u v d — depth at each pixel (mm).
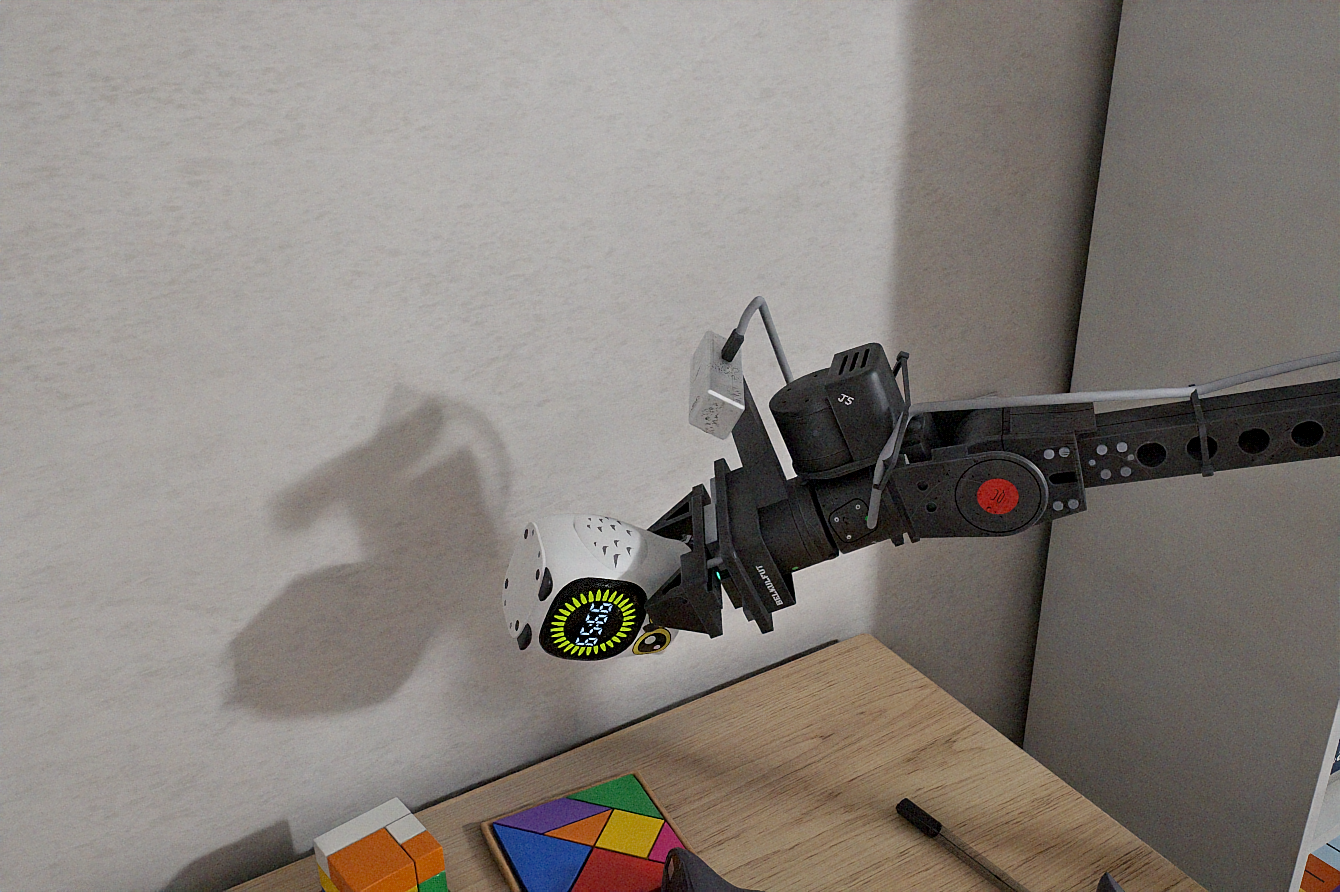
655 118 907
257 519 861
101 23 702
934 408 732
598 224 915
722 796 1013
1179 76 1051
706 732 1084
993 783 1022
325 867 878
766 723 1093
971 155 1082
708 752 1061
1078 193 1171
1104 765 1330
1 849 854
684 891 851
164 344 785
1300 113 970
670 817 982
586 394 965
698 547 779
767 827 982
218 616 873
